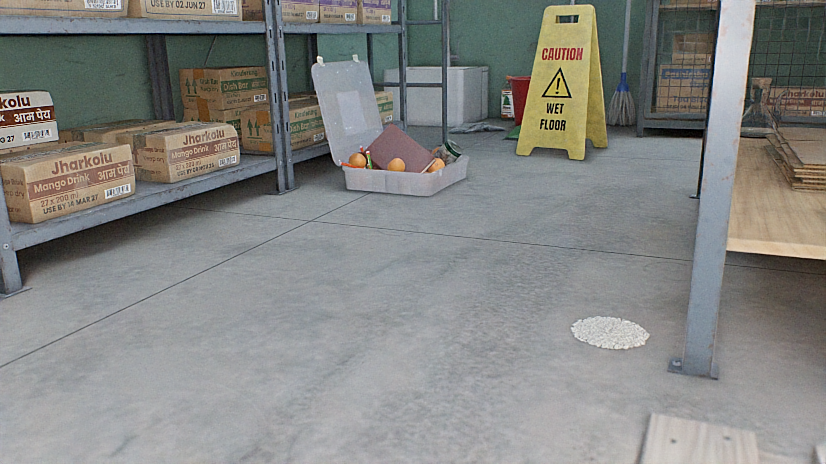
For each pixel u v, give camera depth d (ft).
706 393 3.069
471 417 2.910
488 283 4.486
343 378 3.264
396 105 12.607
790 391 3.074
